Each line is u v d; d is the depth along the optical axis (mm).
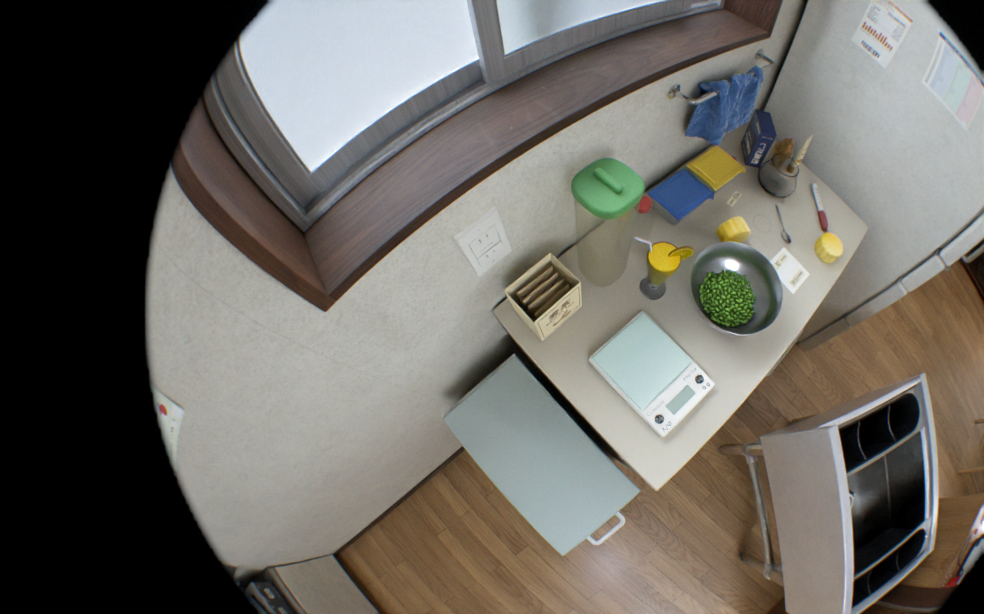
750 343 695
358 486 839
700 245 763
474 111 440
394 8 260
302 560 867
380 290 434
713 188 758
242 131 209
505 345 918
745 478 1391
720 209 796
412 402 747
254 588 400
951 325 1643
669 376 642
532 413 766
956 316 1667
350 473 740
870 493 833
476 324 718
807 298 730
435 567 1223
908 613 418
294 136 290
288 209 330
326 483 666
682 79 553
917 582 539
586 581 1239
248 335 278
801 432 720
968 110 328
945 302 1698
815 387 1522
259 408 350
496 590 1206
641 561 1274
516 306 615
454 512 1319
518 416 763
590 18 450
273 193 294
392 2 250
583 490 715
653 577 1248
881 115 590
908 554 607
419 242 431
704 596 1209
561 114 437
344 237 374
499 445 741
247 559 455
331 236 374
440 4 299
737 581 1228
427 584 1188
